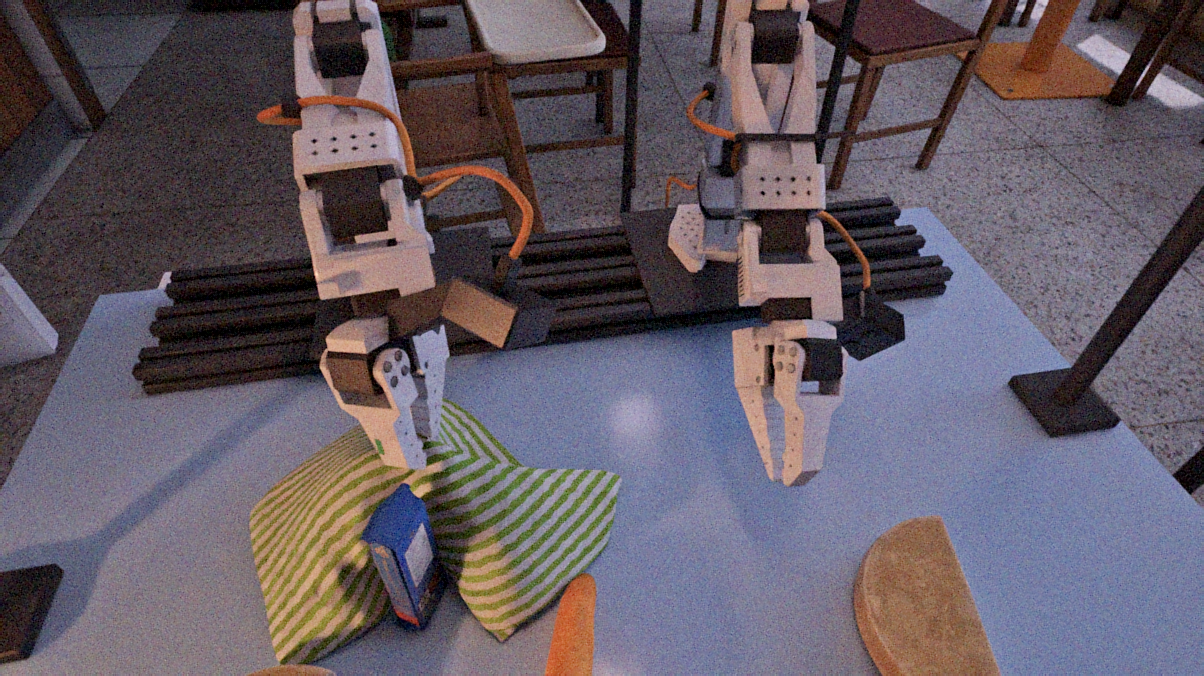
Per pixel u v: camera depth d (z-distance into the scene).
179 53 3.024
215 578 0.479
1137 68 2.631
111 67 2.919
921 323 0.666
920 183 2.338
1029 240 2.116
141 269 1.987
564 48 1.232
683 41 3.170
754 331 0.453
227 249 2.056
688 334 0.653
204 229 2.125
